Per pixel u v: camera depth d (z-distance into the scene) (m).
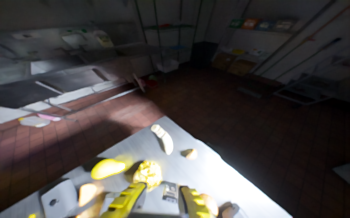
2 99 0.728
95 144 1.130
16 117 1.233
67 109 1.413
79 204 0.245
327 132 1.247
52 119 1.305
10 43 0.796
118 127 1.292
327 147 1.112
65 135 1.209
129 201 0.063
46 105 1.336
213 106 1.574
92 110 1.506
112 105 1.584
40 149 1.089
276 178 0.908
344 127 1.301
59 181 0.277
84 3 0.874
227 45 2.035
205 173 0.292
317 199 0.808
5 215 0.232
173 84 2.027
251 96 1.755
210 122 1.352
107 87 1.705
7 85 0.651
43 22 0.823
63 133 1.228
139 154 0.329
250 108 1.544
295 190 0.848
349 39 1.121
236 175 0.288
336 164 0.991
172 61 2.056
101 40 1.052
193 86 1.976
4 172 0.936
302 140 1.171
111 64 1.013
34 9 0.755
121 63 1.071
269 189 0.852
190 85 2.002
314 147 1.112
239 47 1.914
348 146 1.121
